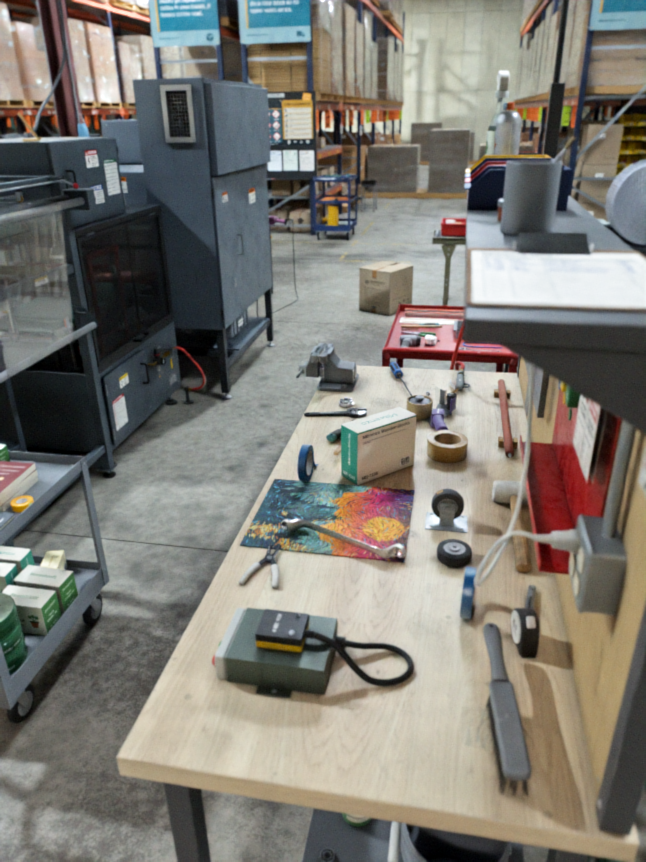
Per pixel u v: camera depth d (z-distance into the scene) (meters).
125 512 3.347
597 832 0.905
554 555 1.144
